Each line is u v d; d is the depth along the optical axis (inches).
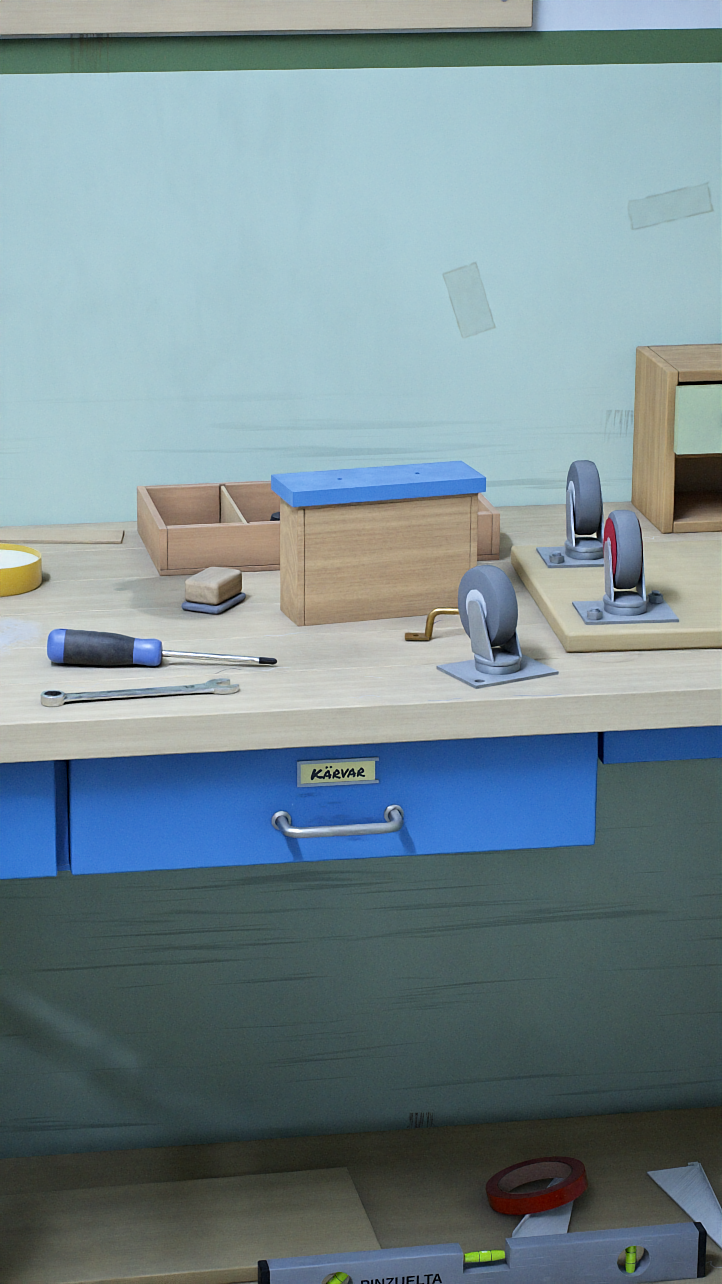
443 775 112.52
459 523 119.32
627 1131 140.60
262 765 111.23
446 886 140.04
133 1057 139.78
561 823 113.83
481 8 128.64
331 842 112.50
